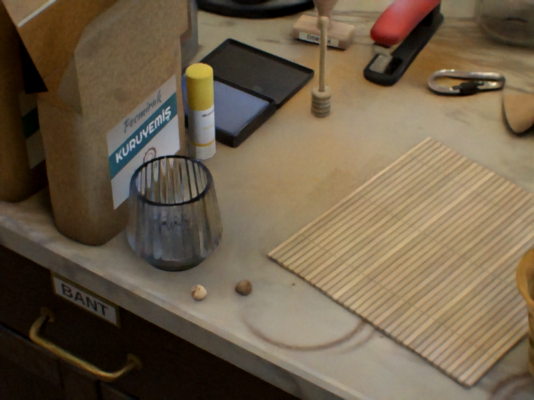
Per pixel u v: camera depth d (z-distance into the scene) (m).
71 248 1.133
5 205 1.176
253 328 1.060
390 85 1.311
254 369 1.057
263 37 1.379
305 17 1.378
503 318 1.061
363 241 1.132
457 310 1.068
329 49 1.362
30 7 1.020
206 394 1.174
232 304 1.080
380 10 1.419
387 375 1.020
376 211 1.162
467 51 1.359
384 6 1.425
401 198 1.175
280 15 1.406
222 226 1.153
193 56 1.353
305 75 1.321
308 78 1.311
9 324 1.321
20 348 1.335
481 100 1.293
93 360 1.260
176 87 1.143
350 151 1.232
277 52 1.358
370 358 1.034
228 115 1.253
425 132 1.254
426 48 1.363
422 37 1.364
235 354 1.061
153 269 1.112
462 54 1.354
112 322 1.193
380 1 1.433
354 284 1.092
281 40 1.375
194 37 1.380
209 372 1.149
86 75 1.013
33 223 1.158
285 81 1.313
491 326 1.054
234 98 1.274
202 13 1.416
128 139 1.100
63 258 1.132
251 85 1.308
